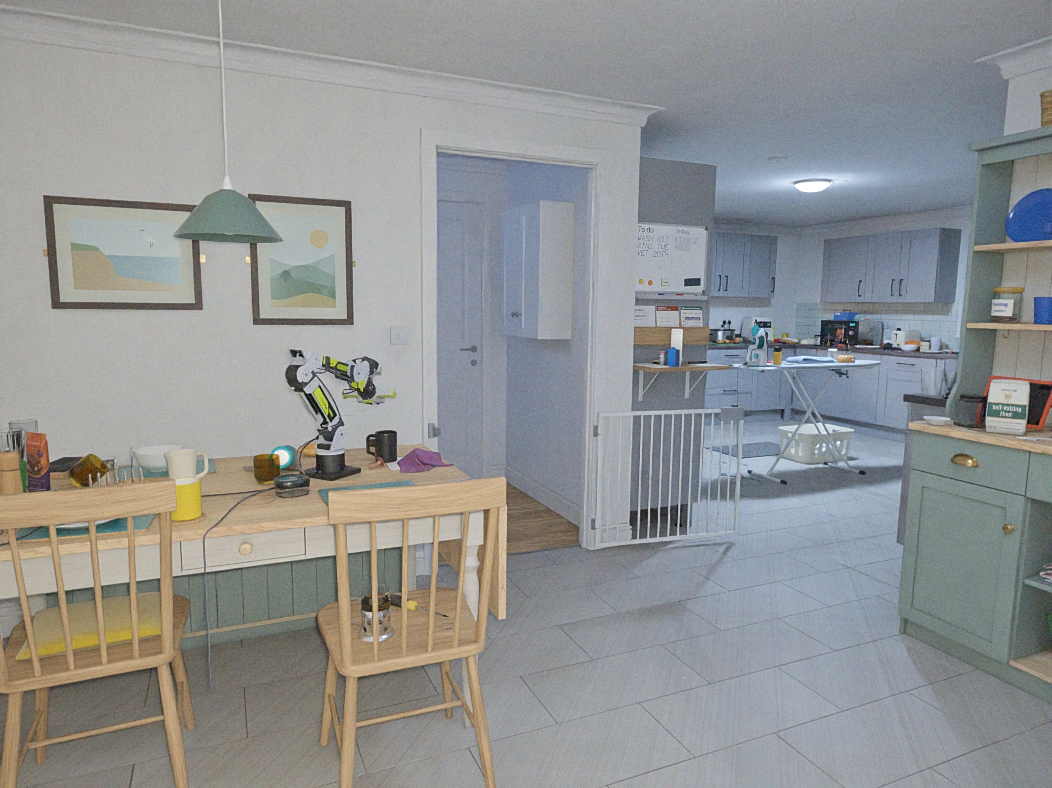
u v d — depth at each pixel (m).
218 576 2.589
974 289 2.705
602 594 3.147
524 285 4.206
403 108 3.044
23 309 2.573
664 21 2.444
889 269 7.144
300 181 2.909
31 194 2.539
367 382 2.367
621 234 3.571
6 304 2.550
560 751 2.032
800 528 4.133
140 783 1.876
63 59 2.528
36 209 2.551
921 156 4.526
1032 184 2.645
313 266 2.963
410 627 1.841
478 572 2.226
